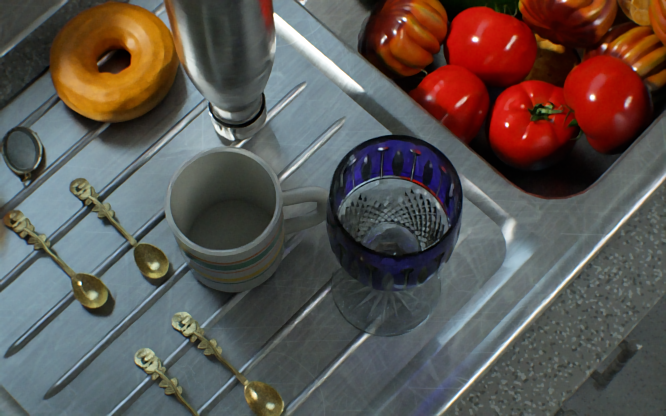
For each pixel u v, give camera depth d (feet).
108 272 3.011
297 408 2.878
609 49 3.553
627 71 3.361
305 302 2.979
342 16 3.899
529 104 3.548
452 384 2.874
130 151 3.132
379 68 3.667
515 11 3.743
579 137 3.436
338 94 3.188
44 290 2.995
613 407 5.873
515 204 3.048
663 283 2.977
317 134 3.146
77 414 2.881
